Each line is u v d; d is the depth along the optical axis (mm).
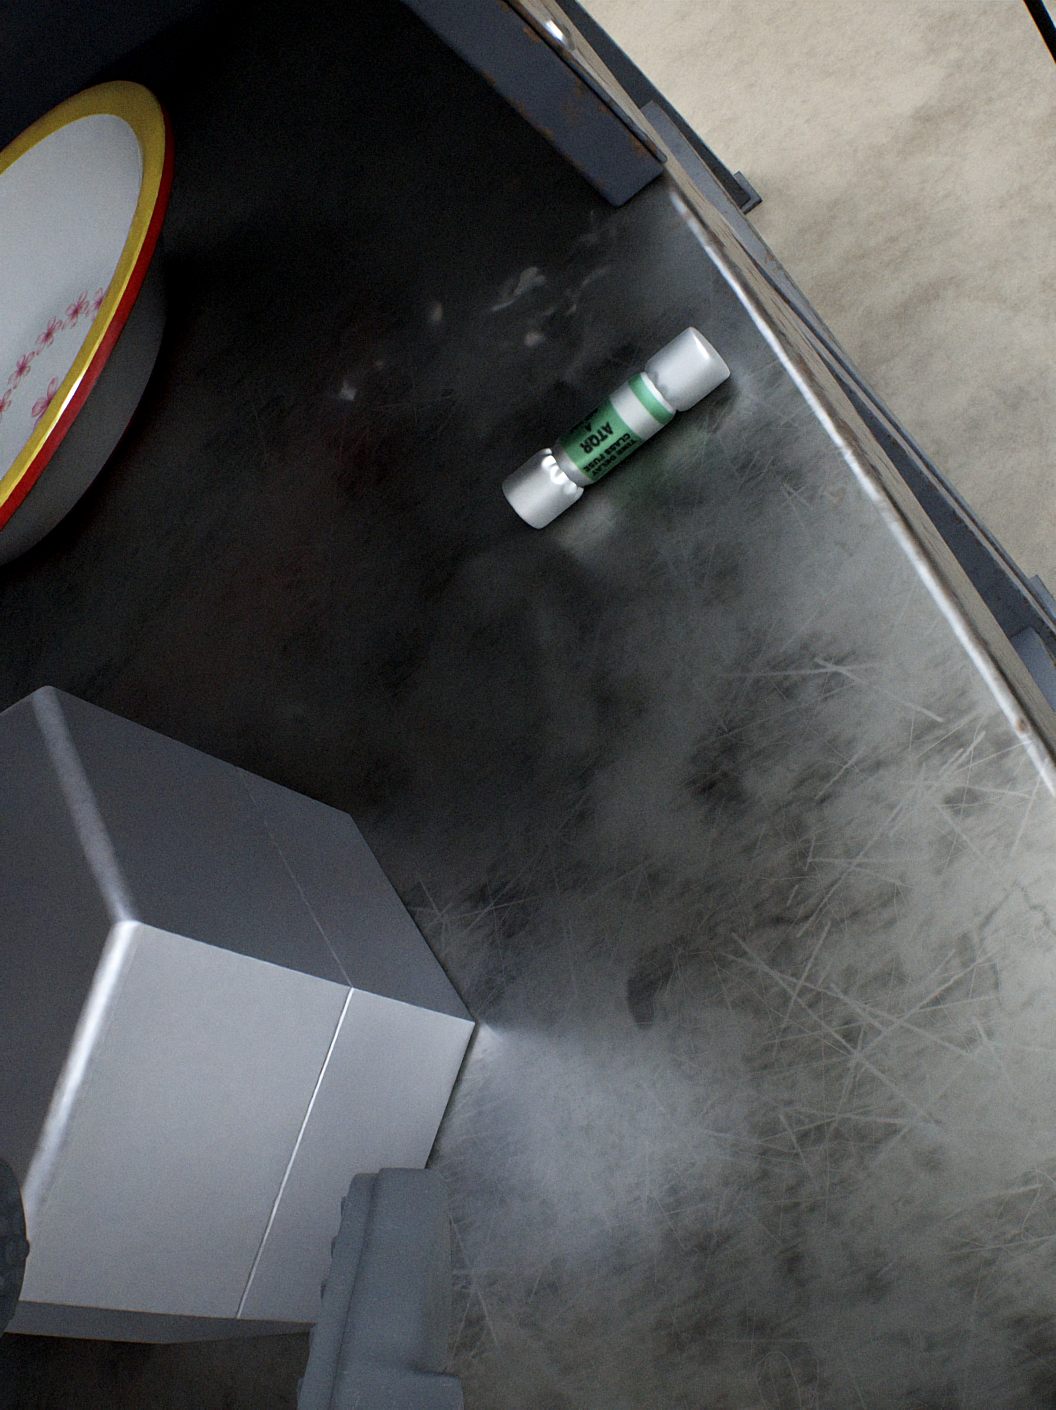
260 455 385
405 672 315
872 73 1521
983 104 1401
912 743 231
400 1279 144
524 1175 246
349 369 374
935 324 1341
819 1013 223
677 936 246
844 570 252
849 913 227
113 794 235
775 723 249
